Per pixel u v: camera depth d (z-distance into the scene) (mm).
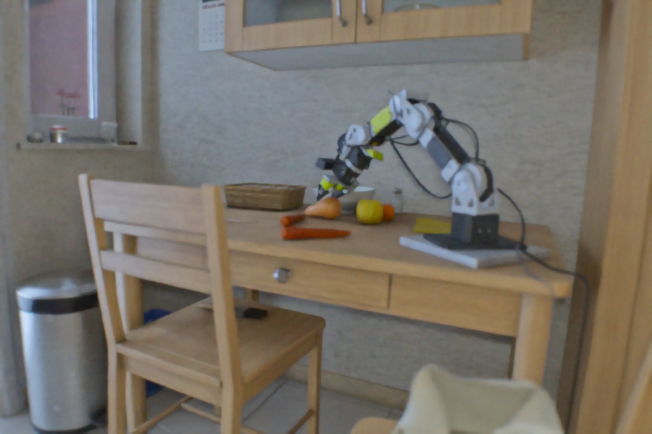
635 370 933
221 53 1755
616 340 939
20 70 1400
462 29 1076
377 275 867
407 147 1492
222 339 877
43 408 1343
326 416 1558
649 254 900
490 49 1193
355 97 1546
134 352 1025
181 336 1120
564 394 1233
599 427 973
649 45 848
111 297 1037
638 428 615
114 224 1103
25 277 1484
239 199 1450
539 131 1317
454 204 907
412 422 590
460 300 807
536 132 1321
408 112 1011
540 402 594
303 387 1751
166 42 1865
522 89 1322
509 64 1328
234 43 1352
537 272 759
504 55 1254
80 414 1374
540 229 1235
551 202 1328
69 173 1607
